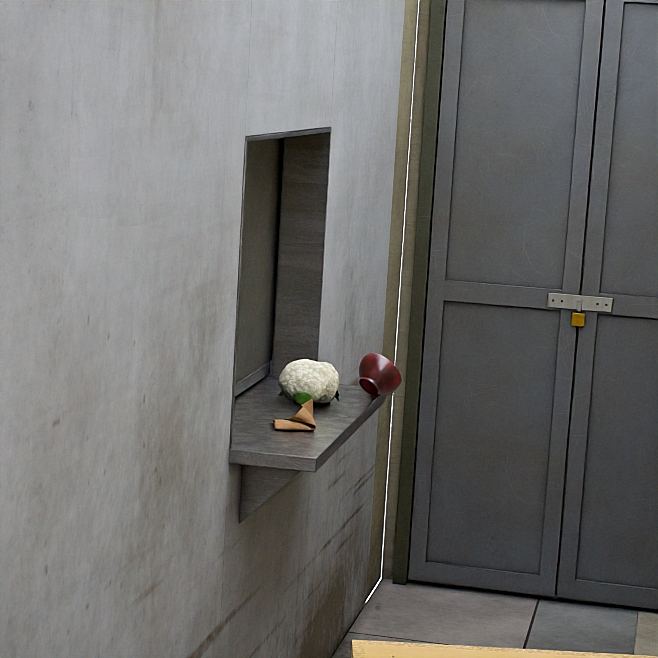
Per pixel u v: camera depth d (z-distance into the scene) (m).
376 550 5.969
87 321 2.799
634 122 5.689
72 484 2.799
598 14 5.650
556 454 5.886
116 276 2.924
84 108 2.697
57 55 2.563
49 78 2.540
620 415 5.836
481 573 6.001
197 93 3.306
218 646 3.862
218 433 3.692
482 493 5.974
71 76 2.629
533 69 5.733
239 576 4.000
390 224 5.649
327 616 5.158
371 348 5.501
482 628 5.638
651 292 5.756
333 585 5.210
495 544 5.991
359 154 5.002
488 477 5.962
